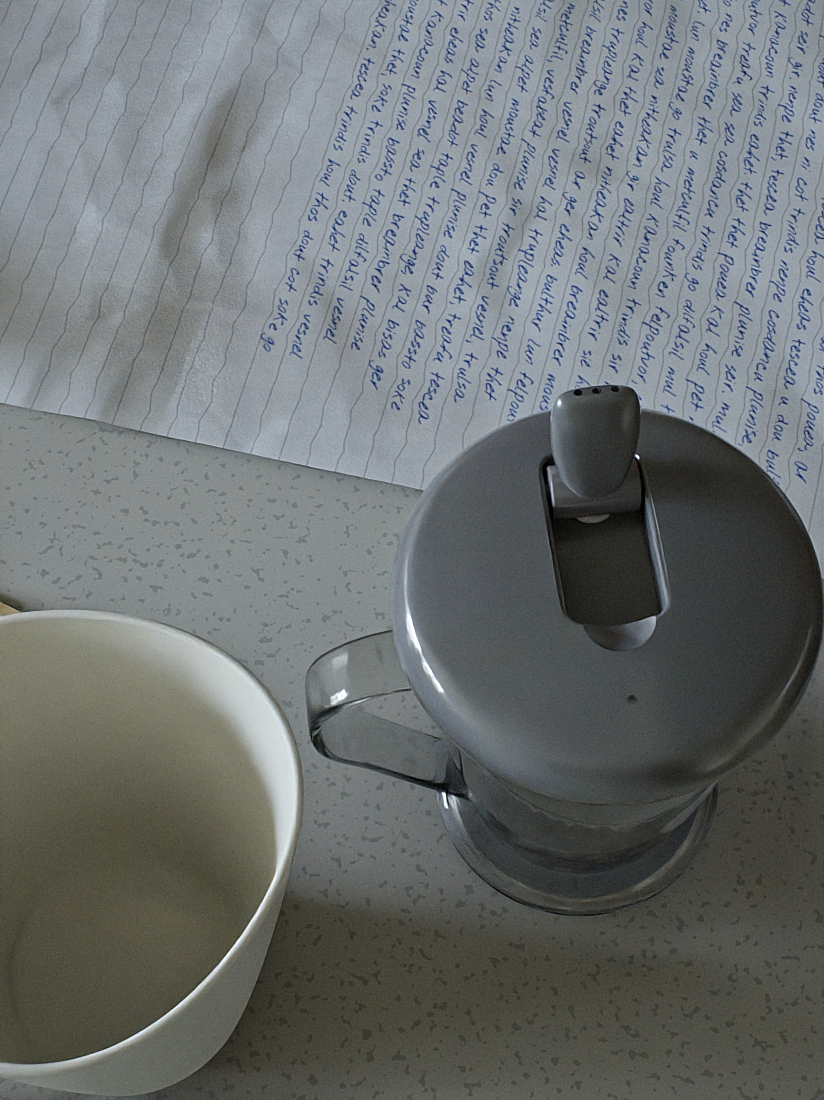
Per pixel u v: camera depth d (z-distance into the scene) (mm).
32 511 482
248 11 550
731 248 512
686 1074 418
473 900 436
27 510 482
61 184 525
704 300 505
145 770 400
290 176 525
